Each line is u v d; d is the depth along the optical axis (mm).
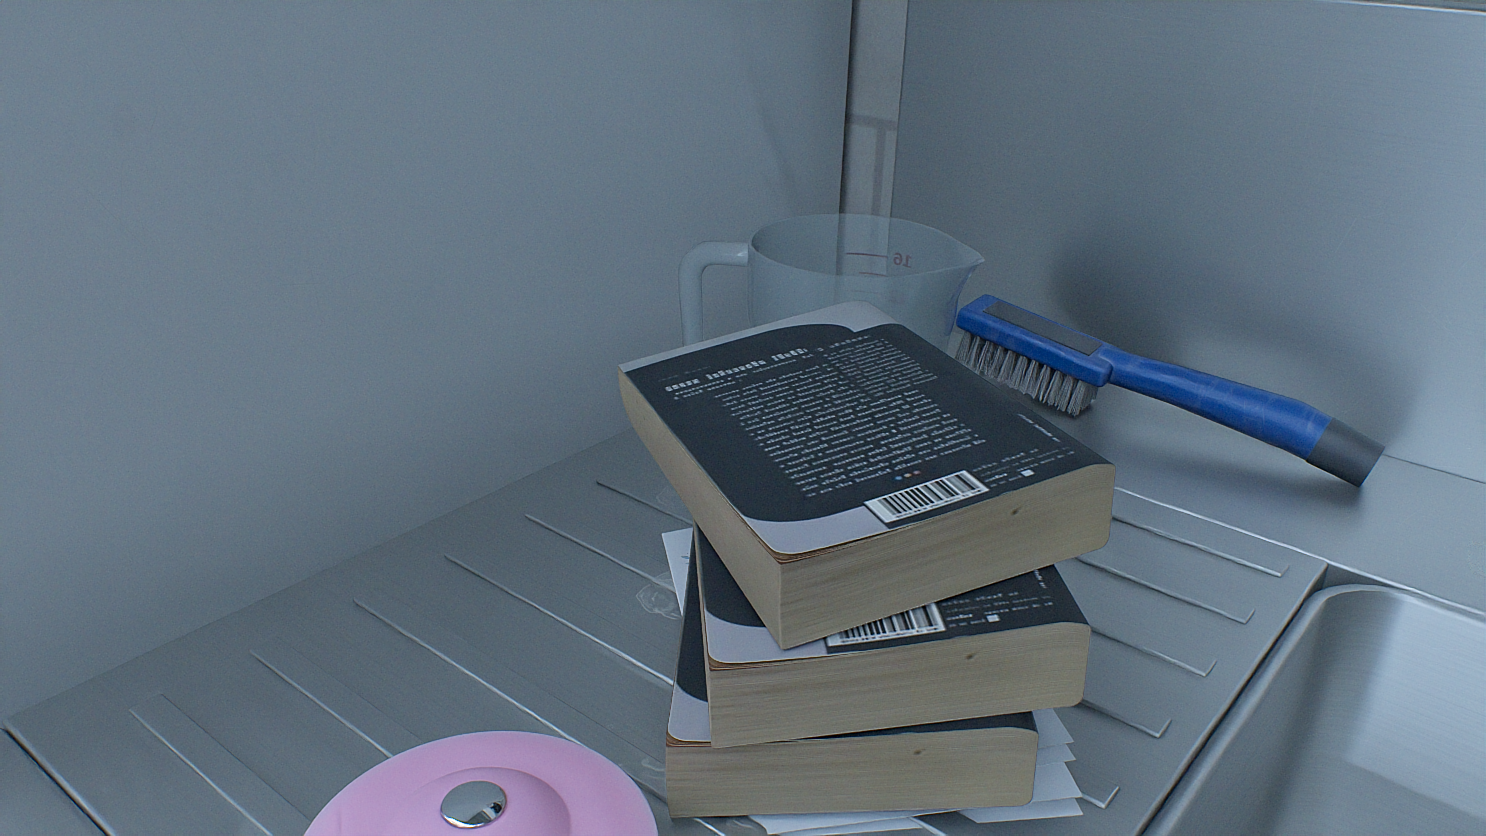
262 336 501
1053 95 673
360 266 528
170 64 439
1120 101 650
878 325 472
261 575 535
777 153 741
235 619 464
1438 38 547
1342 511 563
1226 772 419
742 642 349
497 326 602
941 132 726
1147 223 661
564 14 577
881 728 354
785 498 363
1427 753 514
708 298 730
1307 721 529
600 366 671
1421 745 514
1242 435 636
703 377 450
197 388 485
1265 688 442
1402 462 611
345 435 549
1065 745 397
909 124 738
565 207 615
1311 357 628
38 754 394
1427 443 605
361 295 533
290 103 480
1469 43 540
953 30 699
